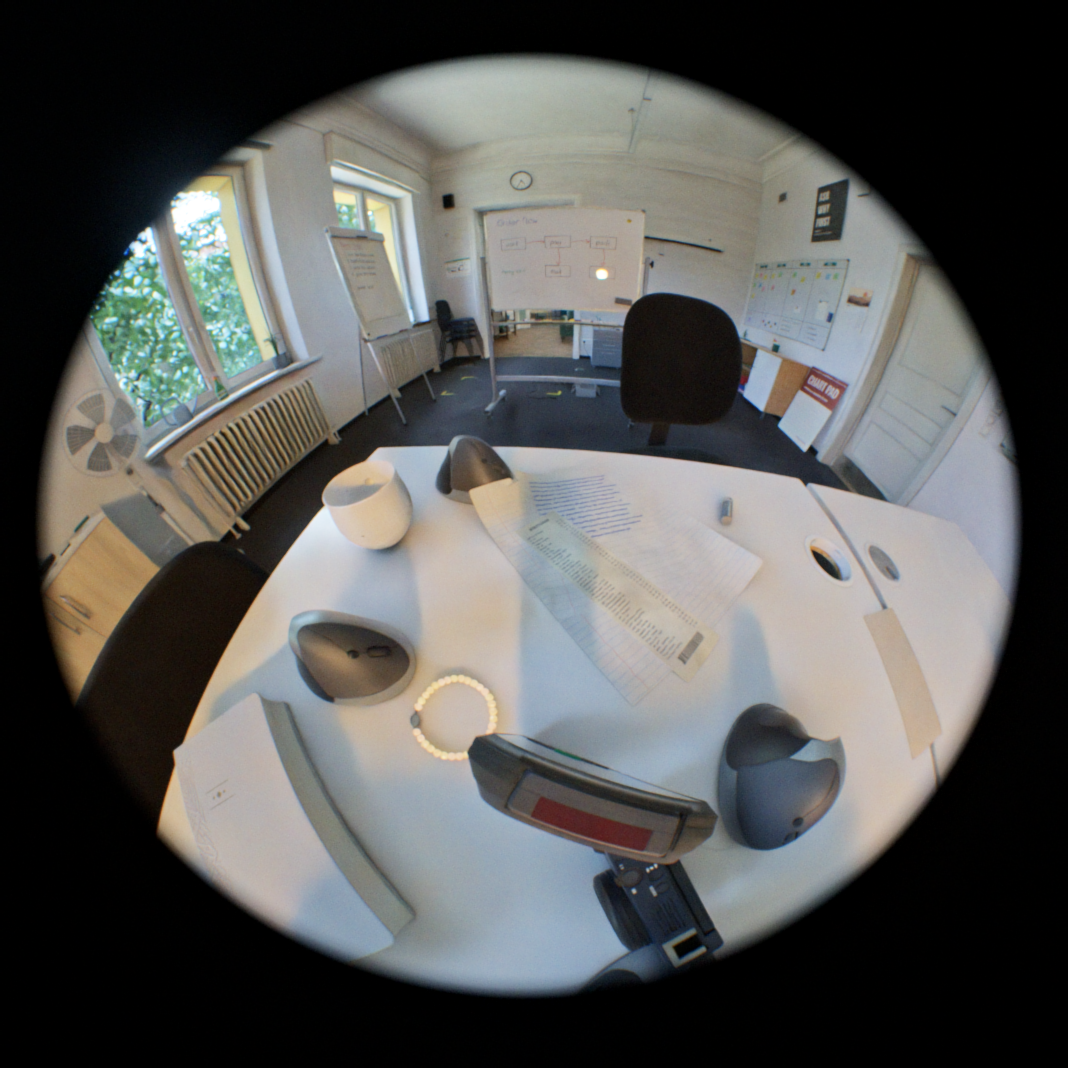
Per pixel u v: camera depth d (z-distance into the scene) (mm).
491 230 1219
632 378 723
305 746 142
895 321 683
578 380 1992
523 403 2463
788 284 1661
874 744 92
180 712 131
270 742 114
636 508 326
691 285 2697
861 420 1332
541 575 264
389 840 101
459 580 264
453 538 303
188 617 174
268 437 1440
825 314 1326
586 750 154
